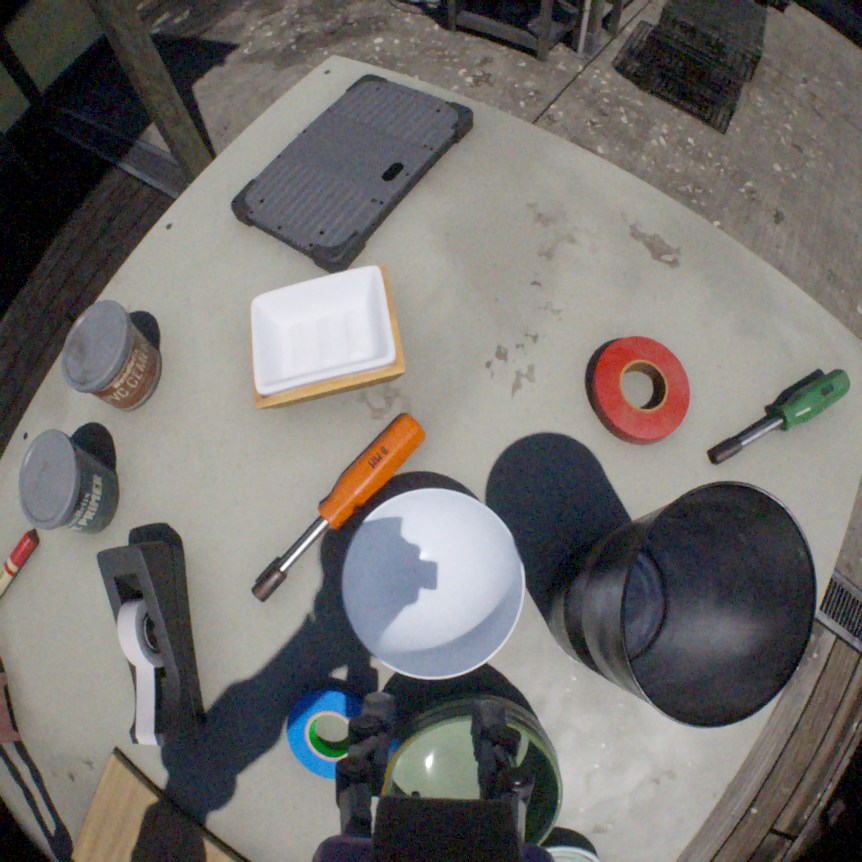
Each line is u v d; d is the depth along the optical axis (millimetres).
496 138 509
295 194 475
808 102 1723
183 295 470
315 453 414
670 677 264
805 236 1463
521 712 306
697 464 394
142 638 319
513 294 448
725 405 408
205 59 1942
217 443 421
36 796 310
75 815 308
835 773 923
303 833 317
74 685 355
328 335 417
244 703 354
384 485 403
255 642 369
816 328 426
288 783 332
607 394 397
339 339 419
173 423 429
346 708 335
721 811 949
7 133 1918
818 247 1448
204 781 331
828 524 368
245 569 388
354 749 159
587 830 309
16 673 355
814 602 173
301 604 378
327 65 573
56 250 1627
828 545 362
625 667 182
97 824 298
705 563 288
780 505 188
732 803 952
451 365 431
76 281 1559
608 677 232
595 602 225
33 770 320
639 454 400
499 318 442
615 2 1664
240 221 491
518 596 321
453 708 299
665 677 268
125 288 480
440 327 442
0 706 324
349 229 456
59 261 1604
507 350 432
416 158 479
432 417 418
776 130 1639
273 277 468
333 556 388
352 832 117
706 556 283
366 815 122
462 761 325
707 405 409
